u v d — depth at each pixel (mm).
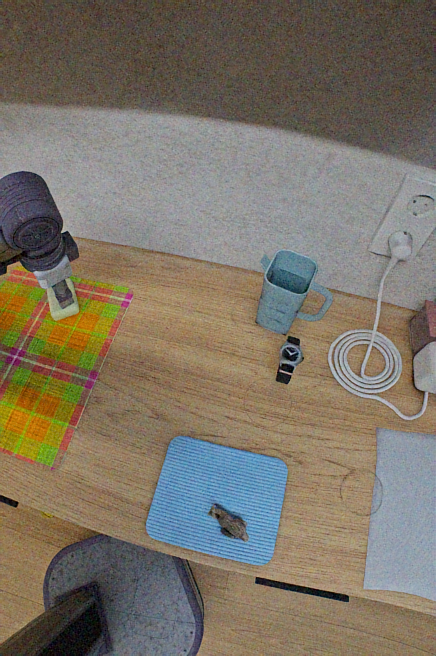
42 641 552
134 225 627
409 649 999
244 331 581
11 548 1096
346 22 290
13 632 973
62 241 414
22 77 406
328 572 391
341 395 526
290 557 400
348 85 337
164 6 311
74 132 470
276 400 518
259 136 422
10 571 1058
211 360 549
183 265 653
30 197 317
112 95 409
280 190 490
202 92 385
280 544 409
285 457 472
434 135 355
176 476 448
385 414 511
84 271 635
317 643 997
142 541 403
